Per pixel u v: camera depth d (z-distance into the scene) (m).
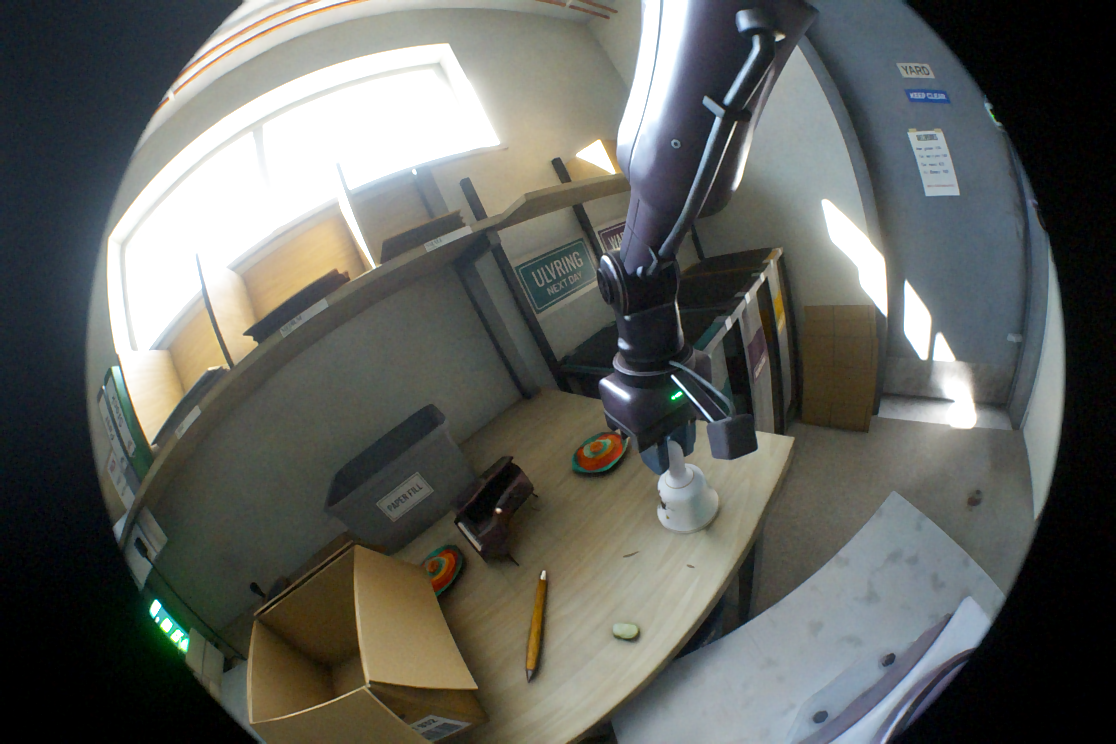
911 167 0.451
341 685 0.150
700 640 0.427
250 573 0.325
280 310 0.297
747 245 1.195
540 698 0.160
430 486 0.462
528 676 0.181
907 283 0.732
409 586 0.236
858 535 0.258
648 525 0.319
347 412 0.568
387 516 0.411
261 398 0.426
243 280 0.353
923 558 0.142
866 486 0.781
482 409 0.784
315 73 0.331
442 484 0.476
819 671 0.133
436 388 0.705
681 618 0.201
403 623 0.175
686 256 1.340
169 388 0.193
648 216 0.132
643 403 0.219
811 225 0.908
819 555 0.701
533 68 0.766
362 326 0.584
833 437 1.089
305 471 0.494
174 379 0.217
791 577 0.701
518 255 0.821
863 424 0.984
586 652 0.200
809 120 0.639
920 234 0.573
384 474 0.405
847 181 0.677
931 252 0.558
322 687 0.124
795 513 0.912
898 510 0.233
